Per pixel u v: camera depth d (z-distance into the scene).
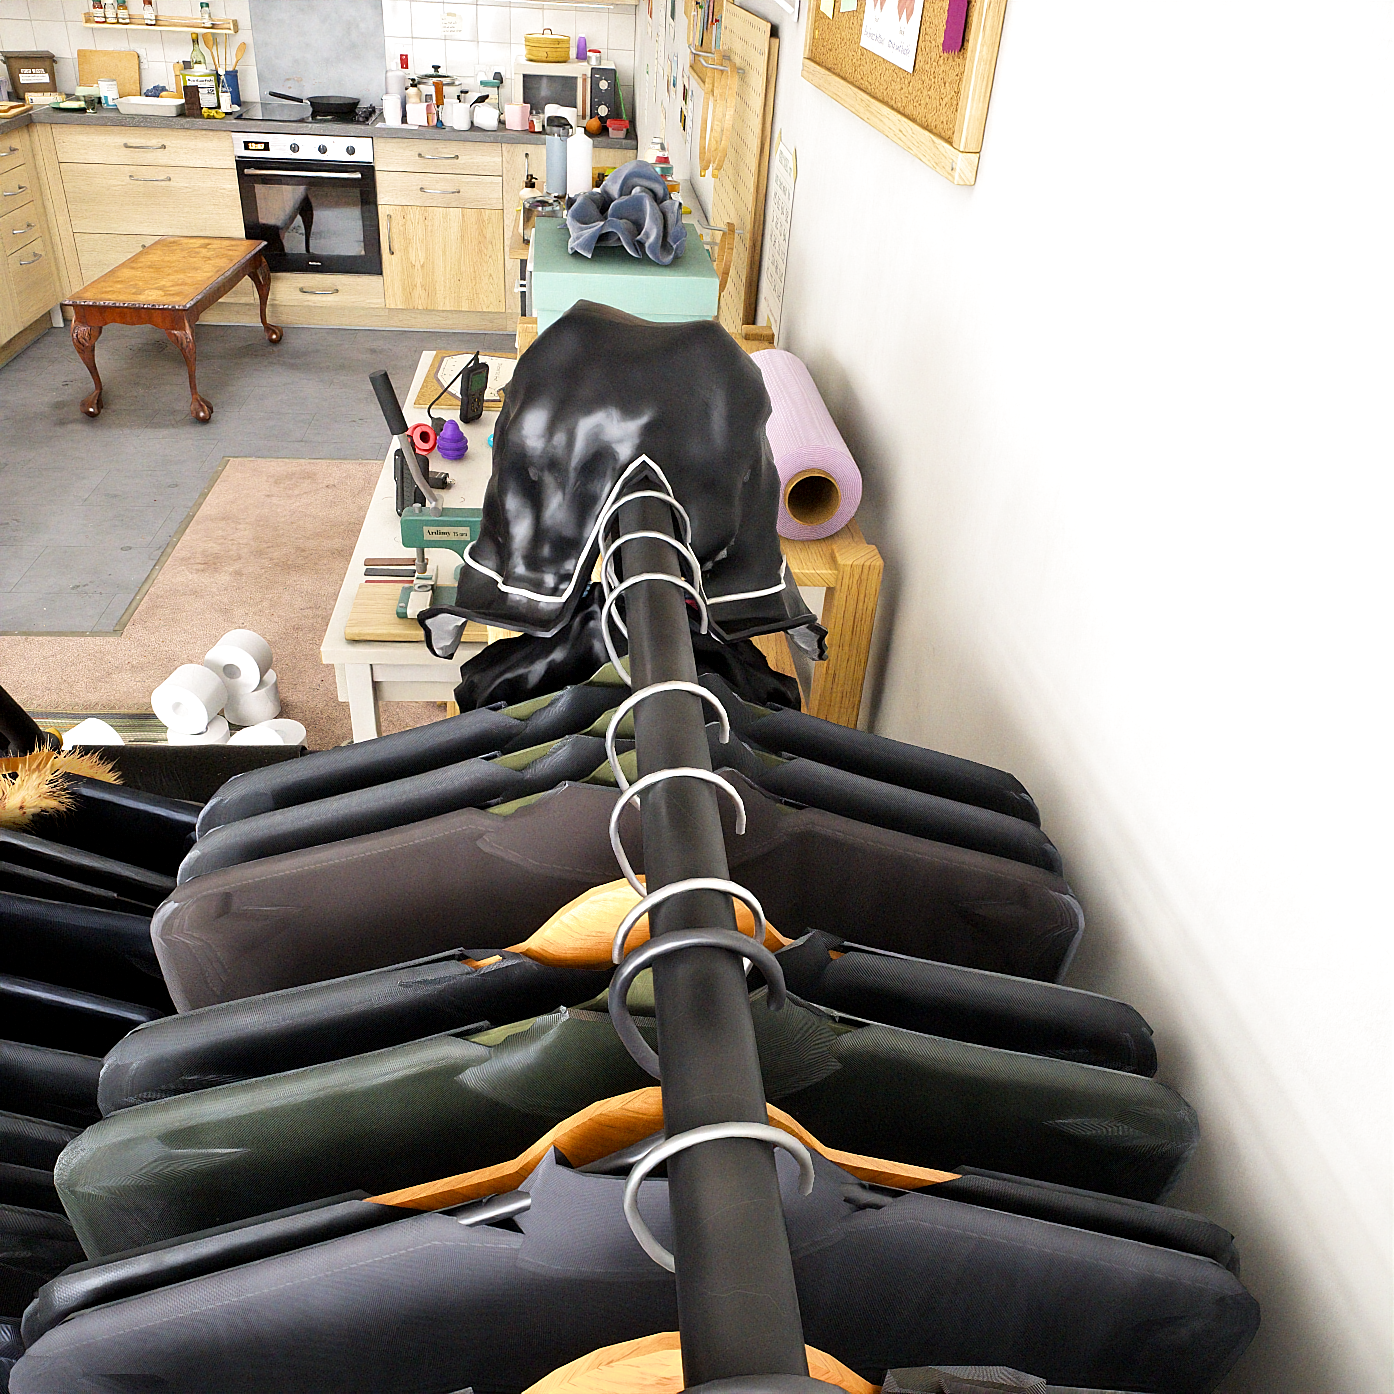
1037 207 0.720
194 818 0.833
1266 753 0.480
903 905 0.587
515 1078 0.427
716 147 1.893
